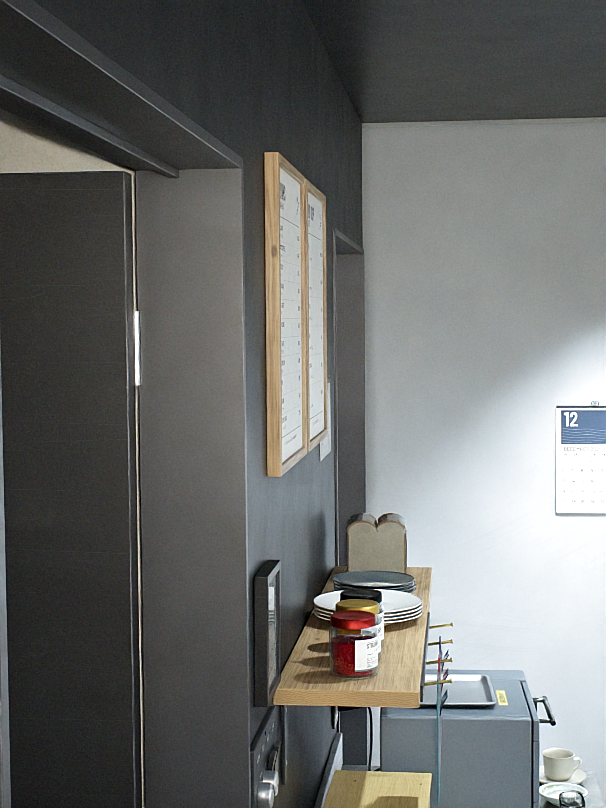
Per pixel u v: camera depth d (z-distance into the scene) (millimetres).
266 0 1915
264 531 1884
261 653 1781
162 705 1707
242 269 1662
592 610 3823
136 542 1683
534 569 3834
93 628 1667
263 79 1884
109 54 1051
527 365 3801
